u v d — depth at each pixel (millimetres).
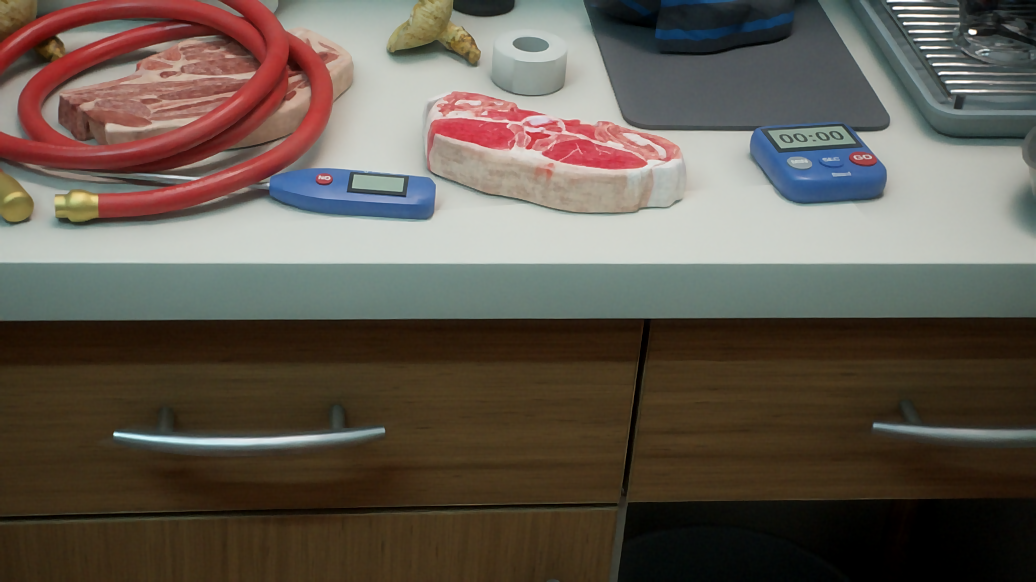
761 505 1700
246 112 970
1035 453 1062
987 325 1003
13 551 1016
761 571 1512
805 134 1029
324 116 991
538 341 974
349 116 1046
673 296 941
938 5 1243
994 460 1062
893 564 1613
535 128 993
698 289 941
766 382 1009
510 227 948
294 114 1015
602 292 935
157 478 999
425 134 1002
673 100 1087
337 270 908
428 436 1004
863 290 953
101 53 1065
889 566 1615
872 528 1733
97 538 1018
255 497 1015
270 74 988
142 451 986
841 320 989
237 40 1058
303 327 951
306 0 1185
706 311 949
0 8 1049
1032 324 1006
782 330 989
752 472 1047
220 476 1003
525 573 1072
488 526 1048
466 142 972
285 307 917
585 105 1081
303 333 953
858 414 1030
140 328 940
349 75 1070
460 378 983
